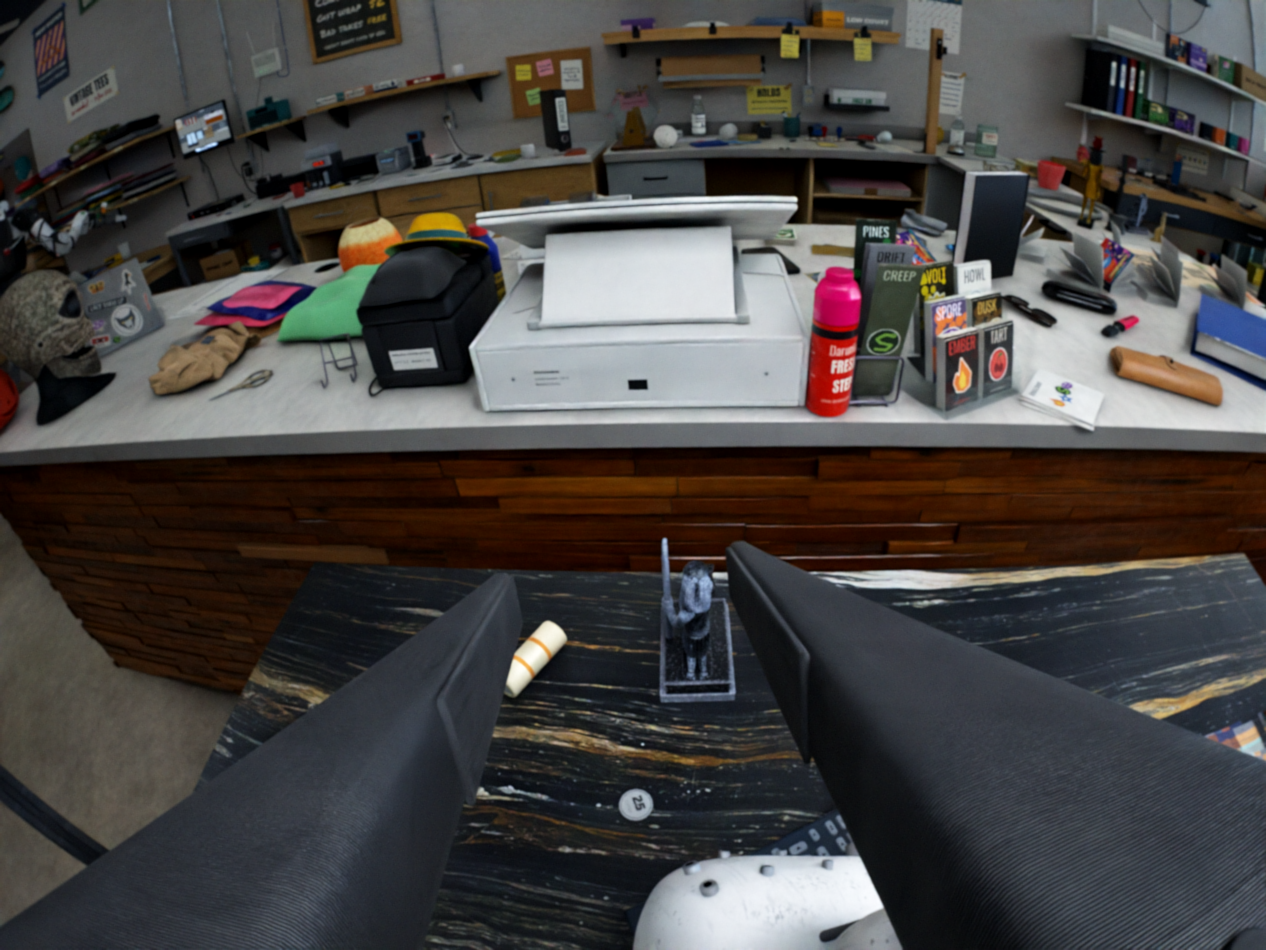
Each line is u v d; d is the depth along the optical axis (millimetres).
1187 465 724
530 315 763
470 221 2704
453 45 2564
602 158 2763
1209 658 434
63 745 1297
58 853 1020
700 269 730
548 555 937
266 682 513
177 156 2893
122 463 902
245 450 834
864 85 2547
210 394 945
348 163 2750
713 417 749
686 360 724
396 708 74
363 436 799
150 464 892
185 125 2673
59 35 2200
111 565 1116
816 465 792
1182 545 820
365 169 2846
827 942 155
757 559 123
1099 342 870
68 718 1377
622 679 506
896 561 878
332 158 2732
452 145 2899
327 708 75
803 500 821
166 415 905
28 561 1982
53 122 2619
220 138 2740
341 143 2892
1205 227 2140
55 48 2257
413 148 2684
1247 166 2268
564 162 2489
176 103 2677
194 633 1241
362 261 1236
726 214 709
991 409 727
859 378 738
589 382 754
